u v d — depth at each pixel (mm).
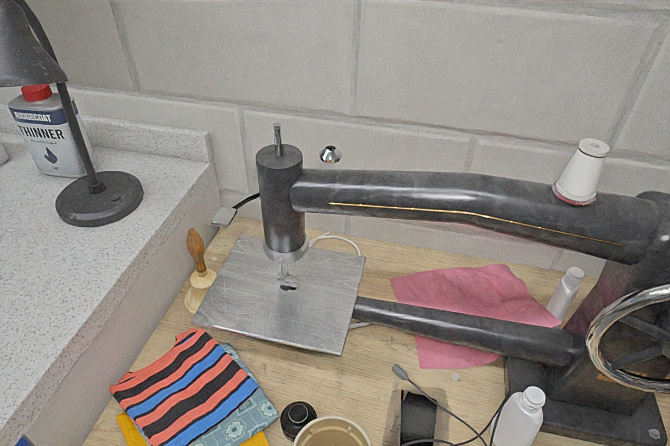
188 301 772
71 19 760
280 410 640
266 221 552
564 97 655
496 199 457
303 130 796
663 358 517
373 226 902
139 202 762
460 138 736
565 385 594
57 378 548
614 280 506
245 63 739
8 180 813
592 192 435
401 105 723
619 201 447
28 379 518
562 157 715
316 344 580
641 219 435
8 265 654
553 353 587
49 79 525
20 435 502
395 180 486
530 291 814
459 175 477
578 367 567
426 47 656
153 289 737
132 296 681
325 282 660
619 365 488
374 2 633
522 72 646
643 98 629
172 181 817
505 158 740
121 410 635
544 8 588
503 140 721
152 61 777
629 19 572
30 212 745
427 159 776
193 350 696
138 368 686
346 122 766
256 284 655
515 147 723
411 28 644
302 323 605
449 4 612
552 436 616
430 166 783
